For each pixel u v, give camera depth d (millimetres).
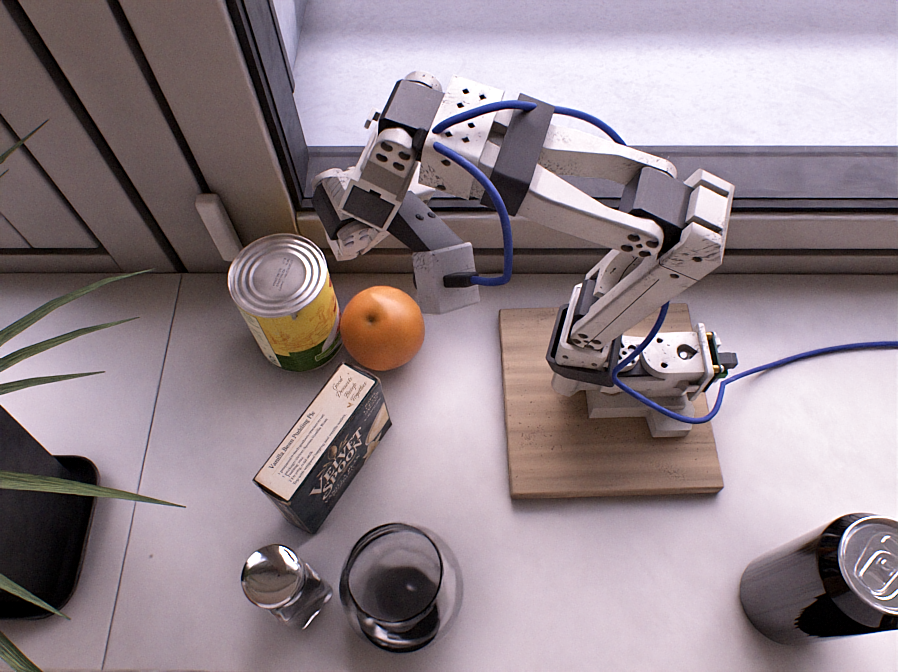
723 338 633
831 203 591
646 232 363
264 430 602
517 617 534
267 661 523
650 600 538
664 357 529
